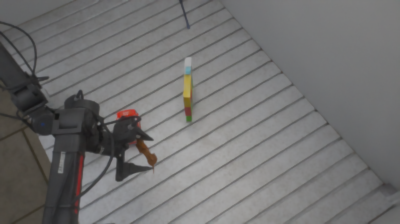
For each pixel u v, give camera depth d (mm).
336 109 1127
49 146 1196
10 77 971
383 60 865
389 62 853
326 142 1175
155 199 1109
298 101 1255
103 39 1382
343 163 1143
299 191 1108
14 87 968
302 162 1160
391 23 795
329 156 1154
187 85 1063
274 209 1087
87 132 760
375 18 824
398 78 855
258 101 1246
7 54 972
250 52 1336
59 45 1373
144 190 1122
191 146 1181
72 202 644
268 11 1179
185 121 1221
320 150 1176
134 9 1441
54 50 1376
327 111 1175
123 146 865
